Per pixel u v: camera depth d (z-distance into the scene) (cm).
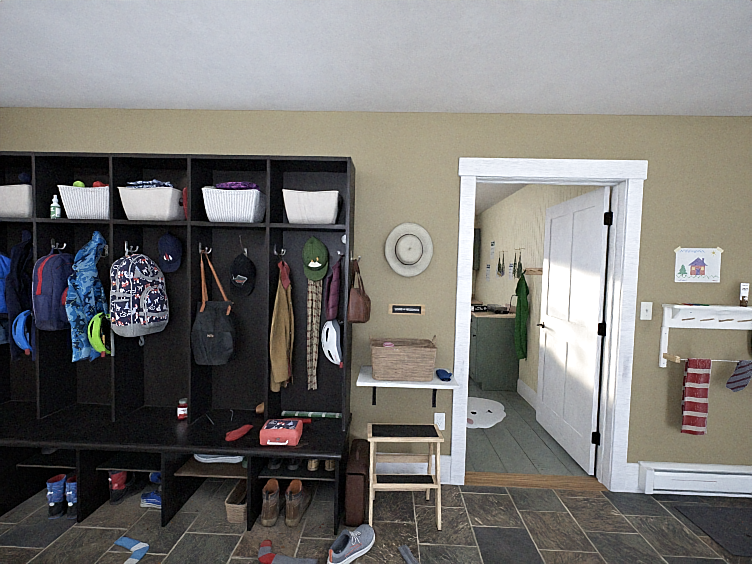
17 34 164.8
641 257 235.4
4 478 204.9
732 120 229.6
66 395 243.2
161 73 195.6
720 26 147.7
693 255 234.2
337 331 217.6
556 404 312.9
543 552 187.8
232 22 152.9
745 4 135.4
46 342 227.9
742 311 233.0
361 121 237.0
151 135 241.9
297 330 244.2
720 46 160.5
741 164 230.7
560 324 307.5
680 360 237.7
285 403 246.8
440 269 239.9
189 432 211.9
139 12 148.2
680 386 238.5
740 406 237.9
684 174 232.1
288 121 238.5
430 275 240.3
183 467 212.3
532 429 334.4
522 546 191.5
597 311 253.4
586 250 271.7
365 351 244.2
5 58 184.9
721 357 236.8
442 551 186.7
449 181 237.0
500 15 144.6
